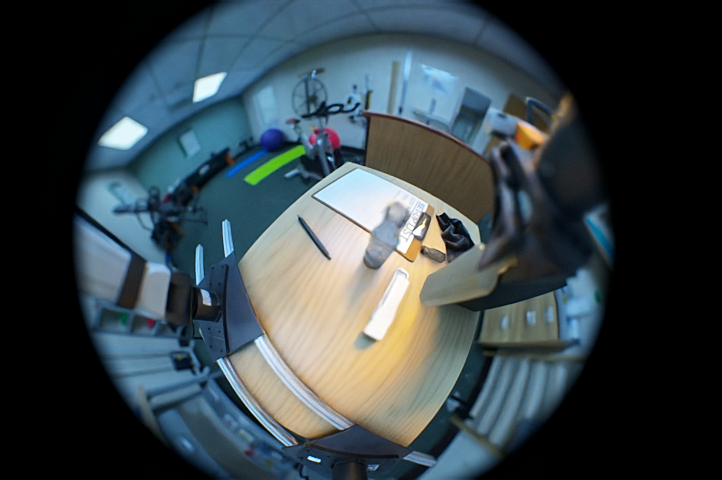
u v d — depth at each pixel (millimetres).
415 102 865
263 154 2577
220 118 1390
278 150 2588
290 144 2703
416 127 442
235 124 2004
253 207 1401
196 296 98
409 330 170
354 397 103
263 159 2336
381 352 153
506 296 74
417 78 517
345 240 264
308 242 261
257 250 249
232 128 2019
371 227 277
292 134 2387
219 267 185
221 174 2336
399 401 87
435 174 655
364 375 130
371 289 213
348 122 1666
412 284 215
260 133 2702
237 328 138
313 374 130
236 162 2652
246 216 1321
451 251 248
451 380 87
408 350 150
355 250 253
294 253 248
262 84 1069
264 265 232
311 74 878
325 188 349
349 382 123
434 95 616
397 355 147
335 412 79
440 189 737
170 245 929
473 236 276
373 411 80
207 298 119
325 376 129
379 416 70
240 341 126
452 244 239
